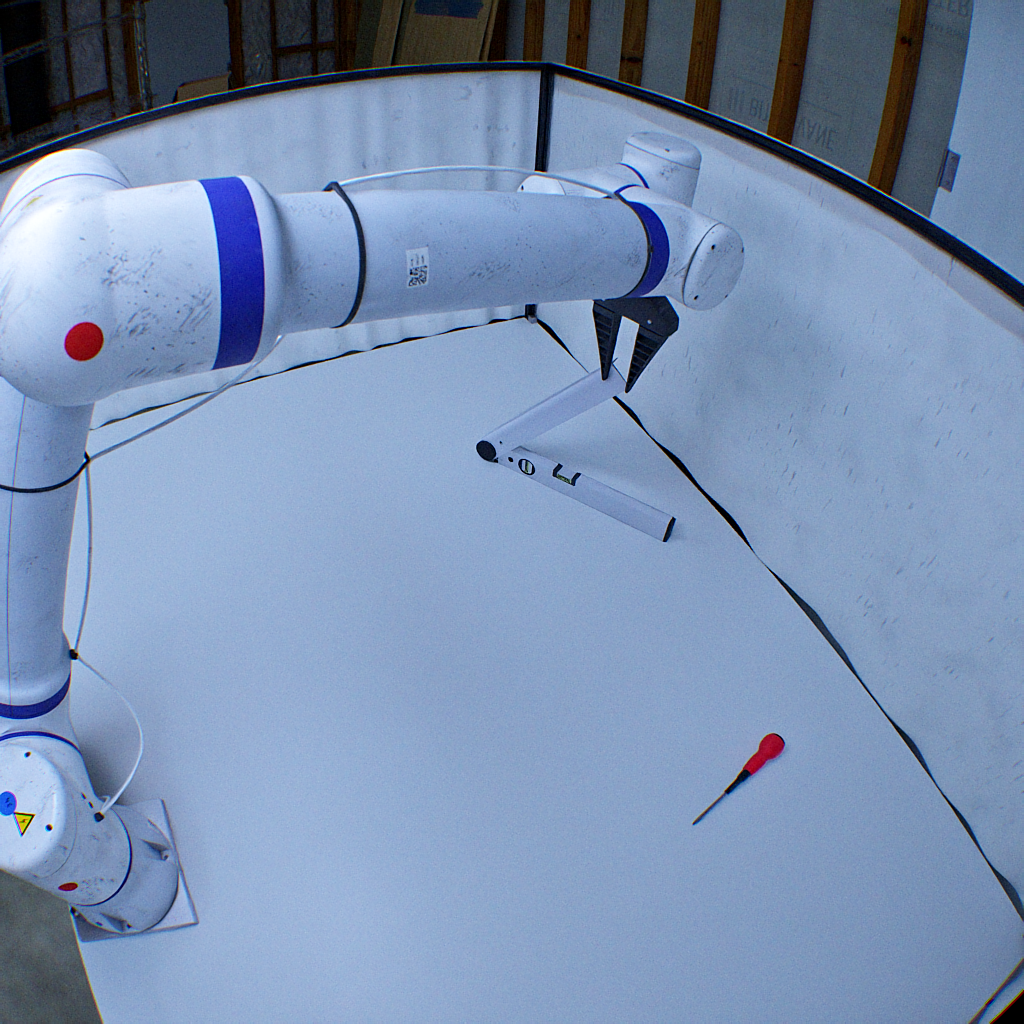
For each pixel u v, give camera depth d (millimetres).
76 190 299
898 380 772
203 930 655
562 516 1219
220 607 1041
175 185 326
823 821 789
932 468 756
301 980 624
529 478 1288
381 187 1320
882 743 874
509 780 857
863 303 779
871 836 759
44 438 438
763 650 1014
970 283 609
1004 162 557
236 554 1124
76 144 934
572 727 919
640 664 998
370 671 975
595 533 1192
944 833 739
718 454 1208
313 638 1011
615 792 844
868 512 898
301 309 389
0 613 493
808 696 947
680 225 578
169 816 770
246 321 353
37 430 429
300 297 381
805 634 1035
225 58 4903
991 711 698
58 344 282
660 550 1167
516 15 2716
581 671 988
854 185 691
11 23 3173
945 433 720
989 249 642
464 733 908
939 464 742
